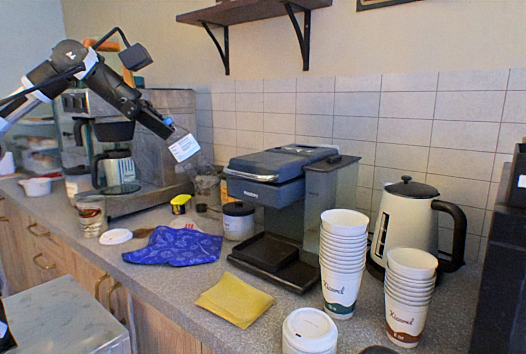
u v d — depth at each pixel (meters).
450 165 0.849
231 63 1.278
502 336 0.421
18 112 0.567
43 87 0.526
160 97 1.170
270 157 0.768
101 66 0.592
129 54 0.582
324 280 0.615
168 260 0.829
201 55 1.380
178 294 0.700
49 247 1.308
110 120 1.042
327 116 1.052
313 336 0.509
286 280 0.706
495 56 0.748
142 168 1.314
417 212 0.693
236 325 0.605
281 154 0.806
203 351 0.692
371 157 0.983
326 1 0.938
